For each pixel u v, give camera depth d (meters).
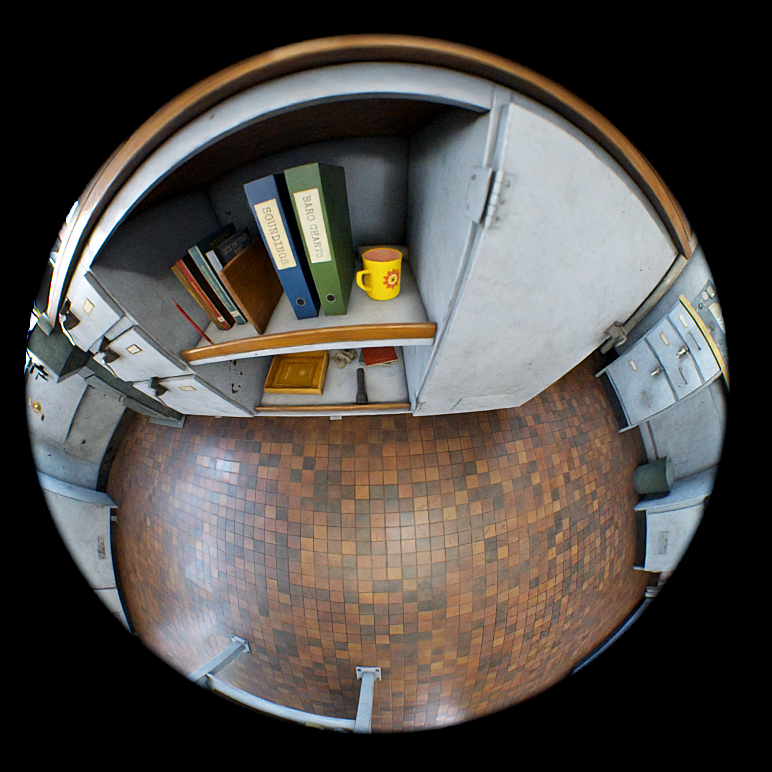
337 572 0.466
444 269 0.248
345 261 0.353
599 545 0.326
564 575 0.317
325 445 0.718
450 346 0.318
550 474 0.584
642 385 0.437
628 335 0.665
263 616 0.319
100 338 0.169
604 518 0.392
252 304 0.323
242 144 0.111
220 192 0.274
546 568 0.368
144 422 0.751
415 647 0.268
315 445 0.718
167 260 0.230
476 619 0.312
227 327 0.389
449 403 0.573
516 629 0.230
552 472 0.586
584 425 0.670
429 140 0.153
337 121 0.125
